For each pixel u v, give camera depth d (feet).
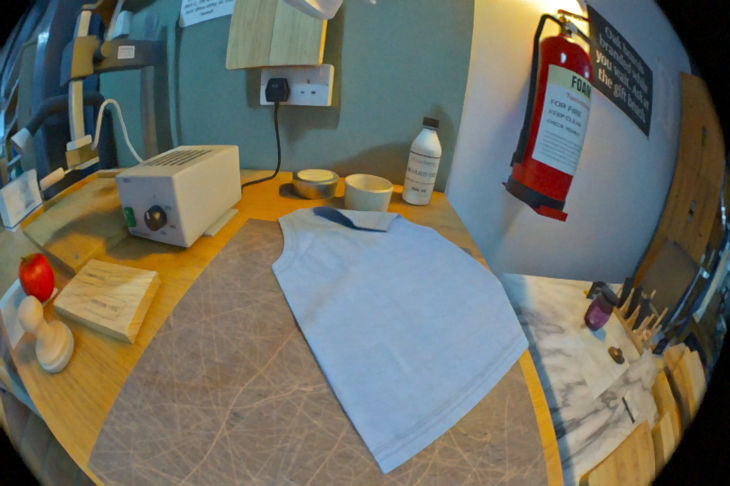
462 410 0.452
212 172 0.977
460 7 1.040
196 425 0.364
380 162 1.732
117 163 1.910
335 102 1.540
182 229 0.835
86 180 1.360
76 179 1.636
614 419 0.494
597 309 1.127
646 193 1.344
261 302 0.721
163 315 0.604
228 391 0.459
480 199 1.849
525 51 1.149
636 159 1.224
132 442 0.257
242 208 1.256
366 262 0.939
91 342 0.423
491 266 2.174
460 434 0.403
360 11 1.170
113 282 0.592
